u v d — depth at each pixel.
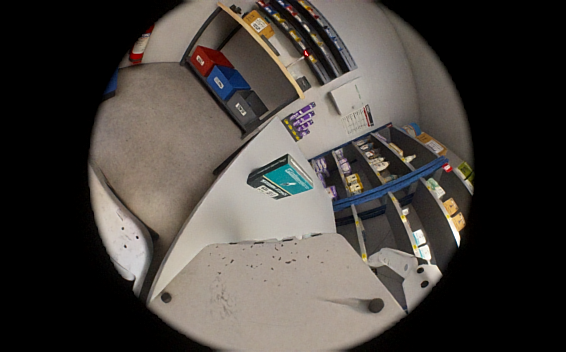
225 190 0.163
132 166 0.328
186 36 0.461
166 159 0.542
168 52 0.473
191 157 0.715
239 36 0.861
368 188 1.241
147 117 0.442
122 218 0.117
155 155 0.478
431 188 0.424
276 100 1.426
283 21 0.651
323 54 0.821
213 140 0.948
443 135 0.559
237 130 1.296
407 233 0.400
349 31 0.627
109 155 0.189
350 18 0.488
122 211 0.127
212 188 0.146
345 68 0.906
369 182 1.288
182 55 0.663
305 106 1.410
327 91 1.218
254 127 1.167
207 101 1.009
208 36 0.665
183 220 0.517
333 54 0.885
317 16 0.534
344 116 1.369
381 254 0.056
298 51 0.948
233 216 0.156
